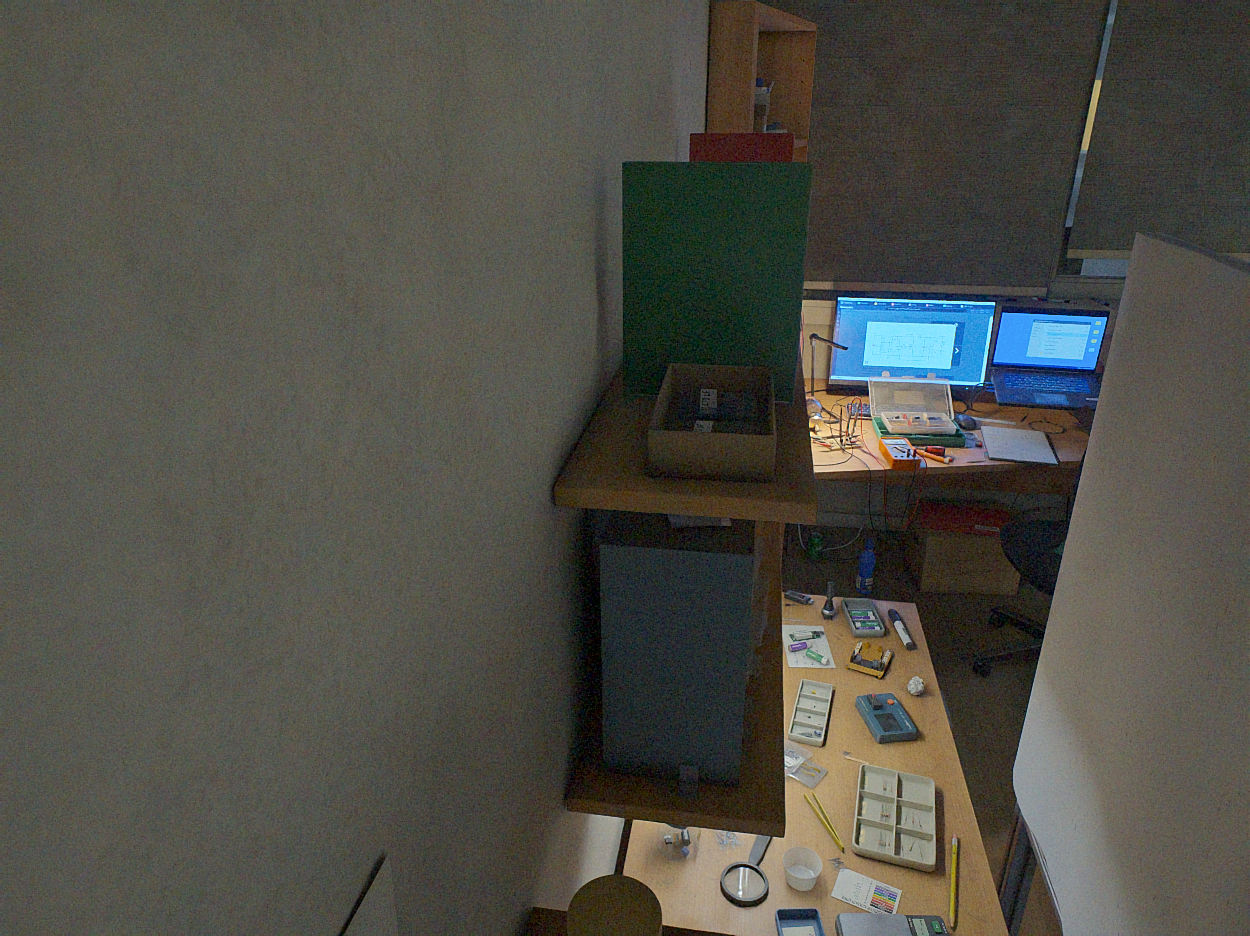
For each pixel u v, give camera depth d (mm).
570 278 762
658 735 878
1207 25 2907
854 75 3138
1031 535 2806
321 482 341
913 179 3246
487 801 604
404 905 458
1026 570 2658
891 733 1511
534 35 601
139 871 249
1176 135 3049
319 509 341
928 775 1447
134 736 243
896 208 3296
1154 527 1018
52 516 210
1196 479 917
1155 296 1053
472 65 481
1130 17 2932
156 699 252
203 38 254
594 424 870
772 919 1194
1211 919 841
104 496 226
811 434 2969
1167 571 968
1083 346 3022
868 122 3193
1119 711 1075
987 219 3260
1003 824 2308
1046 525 2879
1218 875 839
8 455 196
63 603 215
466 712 544
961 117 3136
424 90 417
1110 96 3034
